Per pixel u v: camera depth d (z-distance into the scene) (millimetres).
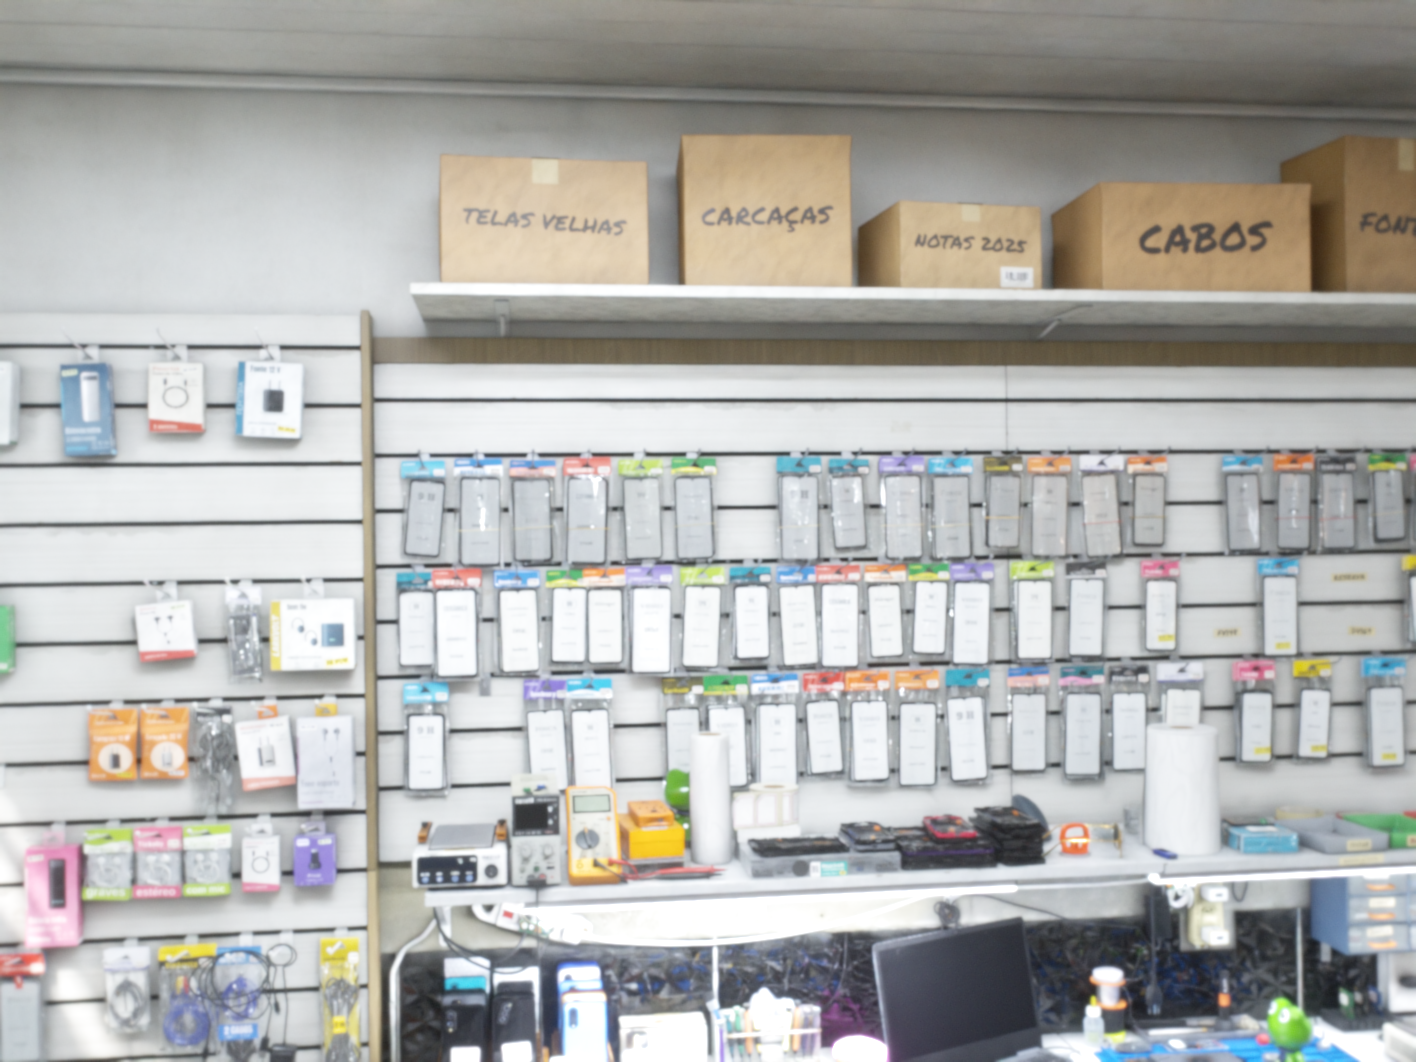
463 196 2363
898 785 2730
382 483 2605
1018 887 2766
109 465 2499
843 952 2726
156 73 2549
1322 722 2835
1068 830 2712
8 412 2410
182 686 2496
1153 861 2448
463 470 2598
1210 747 2513
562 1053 2491
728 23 2350
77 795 2472
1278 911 2844
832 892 2373
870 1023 2731
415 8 2267
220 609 2506
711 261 2438
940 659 2742
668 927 2689
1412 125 2899
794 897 2364
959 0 2263
